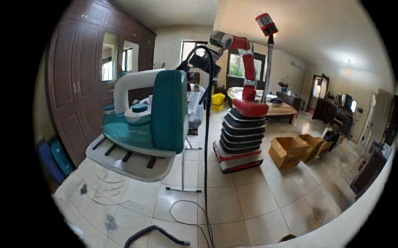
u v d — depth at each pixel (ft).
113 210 1.164
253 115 3.024
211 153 4.718
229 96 12.236
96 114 3.168
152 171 0.479
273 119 8.549
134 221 1.248
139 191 2.253
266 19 1.904
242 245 1.154
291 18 4.245
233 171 3.729
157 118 0.499
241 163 3.575
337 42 3.155
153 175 0.456
